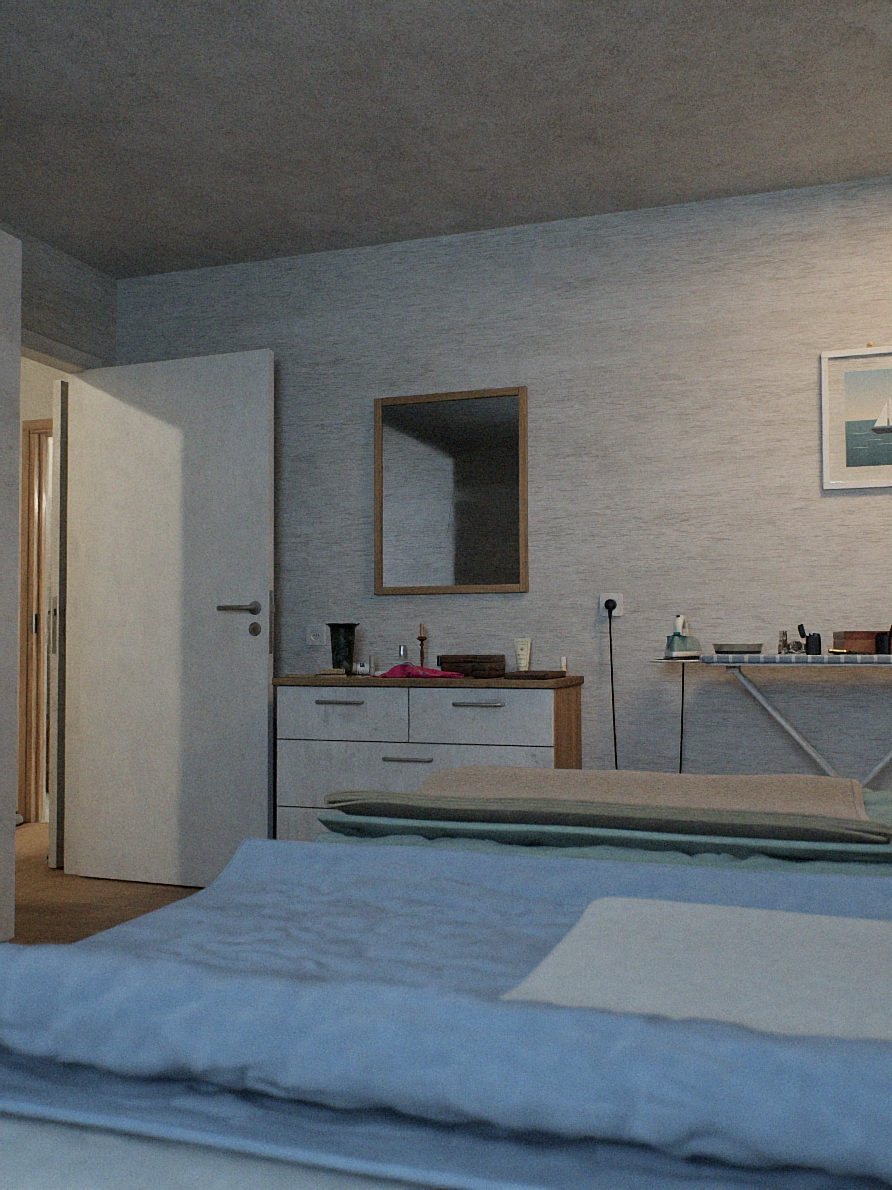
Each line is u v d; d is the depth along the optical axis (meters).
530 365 3.830
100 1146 0.890
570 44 2.691
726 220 3.622
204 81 2.862
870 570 3.438
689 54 2.739
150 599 4.053
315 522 4.088
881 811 1.899
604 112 3.038
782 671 3.515
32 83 2.869
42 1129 0.927
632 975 0.988
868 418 3.447
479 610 3.862
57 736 4.296
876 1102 0.703
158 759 4.017
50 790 4.298
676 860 1.532
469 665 3.689
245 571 3.907
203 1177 0.840
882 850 1.460
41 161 3.333
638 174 3.442
